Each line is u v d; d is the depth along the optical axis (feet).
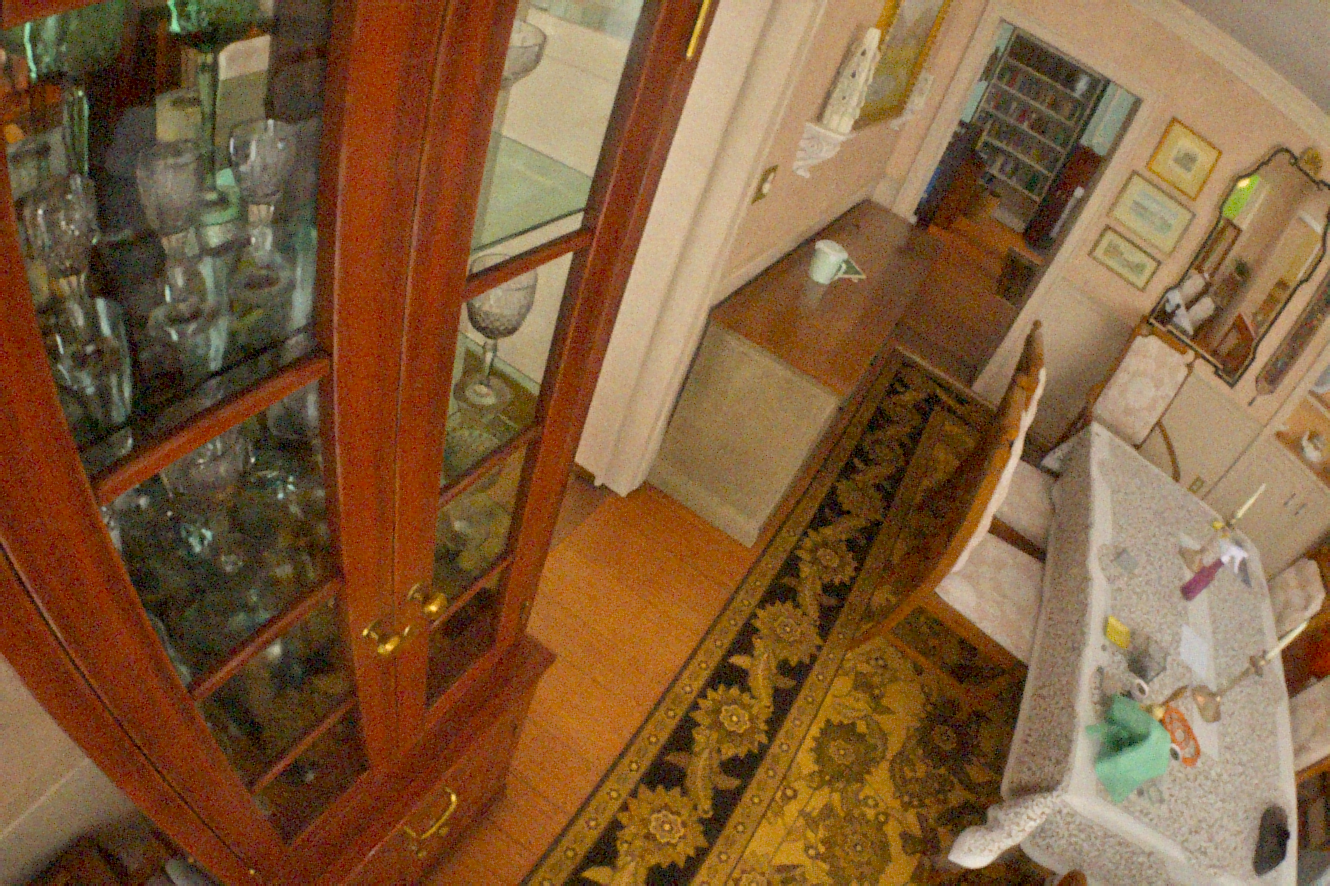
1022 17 9.399
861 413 11.215
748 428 7.650
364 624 1.965
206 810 1.602
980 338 15.148
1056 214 22.366
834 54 5.963
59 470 0.785
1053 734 4.687
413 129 1.093
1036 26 9.354
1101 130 20.228
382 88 0.976
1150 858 3.868
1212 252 9.420
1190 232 9.559
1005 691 7.758
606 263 2.074
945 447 11.266
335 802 2.543
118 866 2.606
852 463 10.171
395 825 2.810
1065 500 7.669
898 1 6.261
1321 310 8.554
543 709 6.170
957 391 12.833
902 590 8.557
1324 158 7.451
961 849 4.572
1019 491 8.101
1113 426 10.228
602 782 5.787
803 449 7.410
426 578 2.194
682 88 1.820
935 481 10.478
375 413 1.475
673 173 5.932
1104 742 4.425
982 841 4.463
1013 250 21.685
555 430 2.482
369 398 1.426
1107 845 4.032
